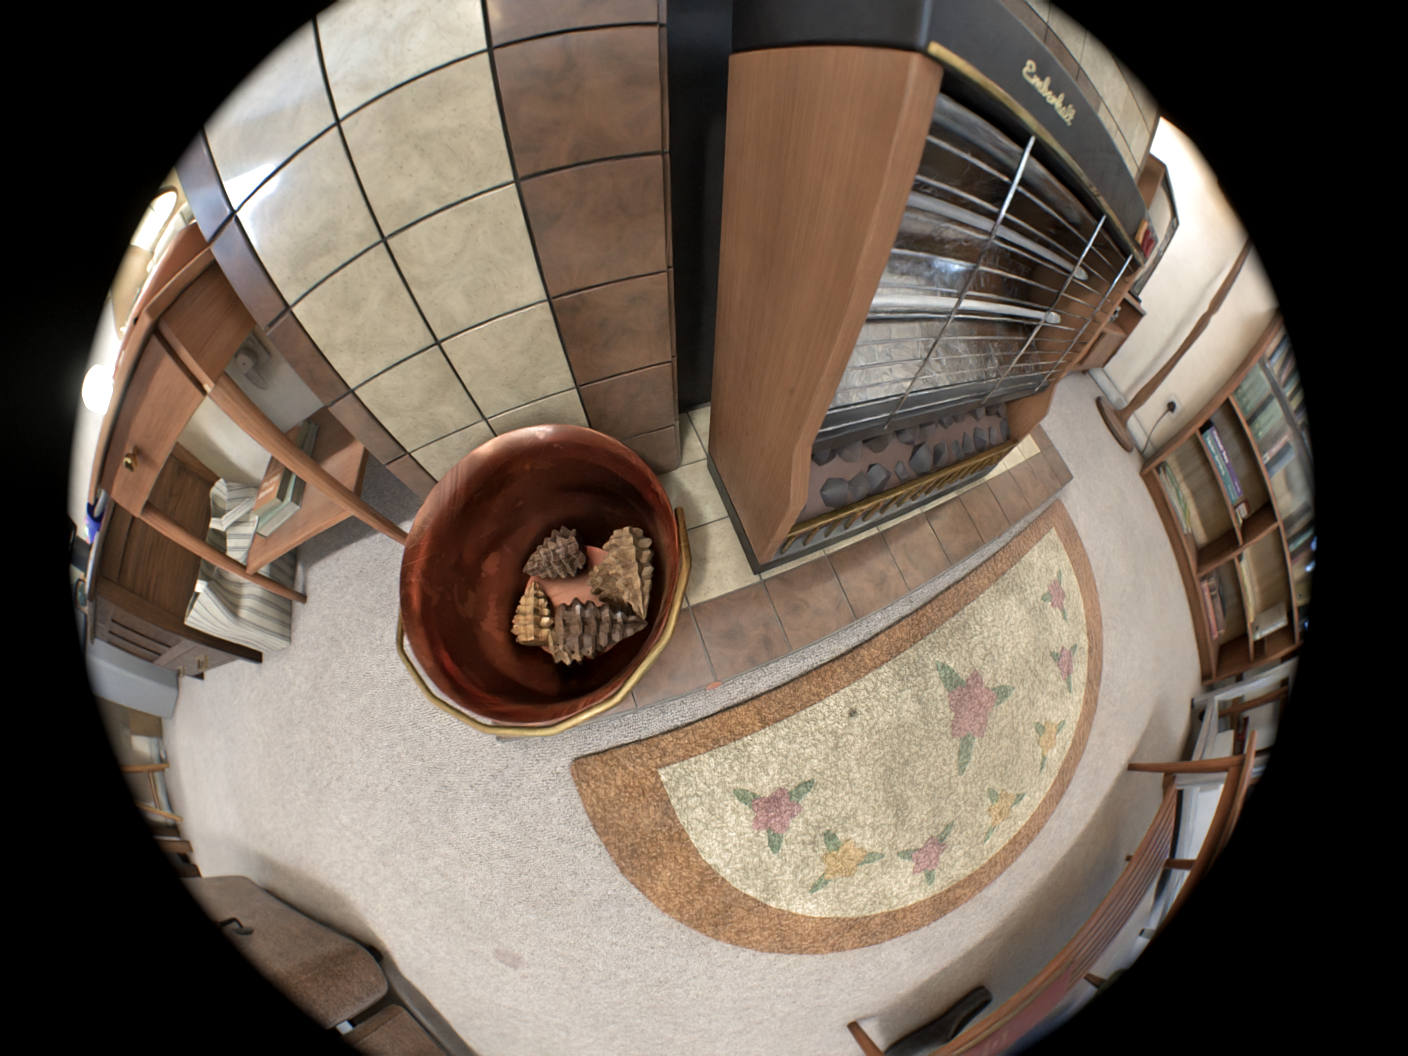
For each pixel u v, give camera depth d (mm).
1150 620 416
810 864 324
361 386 216
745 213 186
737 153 155
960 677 430
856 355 279
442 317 211
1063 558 510
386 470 610
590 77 96
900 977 176
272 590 374
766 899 300
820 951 241
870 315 158
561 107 111
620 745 416
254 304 89
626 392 370
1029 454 586
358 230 114
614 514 424
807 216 137
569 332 279
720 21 96
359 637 453
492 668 320
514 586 417
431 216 141
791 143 113
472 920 248
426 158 101
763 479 336
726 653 431
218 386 110
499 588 399
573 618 324
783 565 481
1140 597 453
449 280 188
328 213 87
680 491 530
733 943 263
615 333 299
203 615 203
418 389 254
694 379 548
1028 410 400
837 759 394
